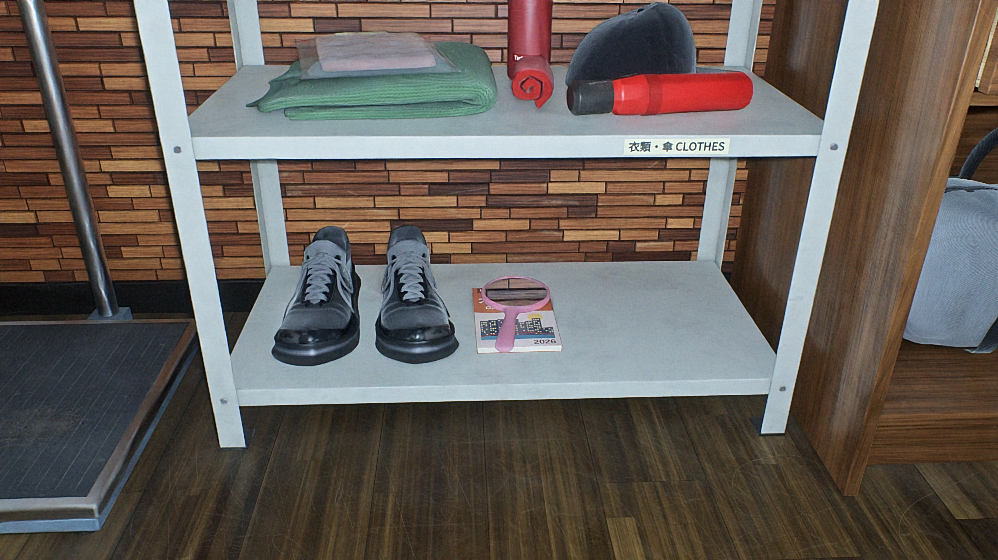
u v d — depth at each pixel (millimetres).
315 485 1062
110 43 1245
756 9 1250
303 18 1247
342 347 1138
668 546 974
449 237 1437
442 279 1386
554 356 1170
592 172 1390
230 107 1034
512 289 1311
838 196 1058
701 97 1011
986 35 781
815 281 1051
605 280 1391
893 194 923
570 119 1005
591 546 972
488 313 1259
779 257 1257
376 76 1023
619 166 1389
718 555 962
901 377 1098
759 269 1342
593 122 995
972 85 804
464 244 1443
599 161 1382
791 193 1208
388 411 1209
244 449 1125
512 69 1178
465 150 945
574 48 1293
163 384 1160
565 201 1414
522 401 1237
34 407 1101
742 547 974
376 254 1445
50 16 1226
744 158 1394
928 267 1066
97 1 1220
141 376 1172
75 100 1283
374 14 1248
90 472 986
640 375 1129
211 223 1396
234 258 1429
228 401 1086
